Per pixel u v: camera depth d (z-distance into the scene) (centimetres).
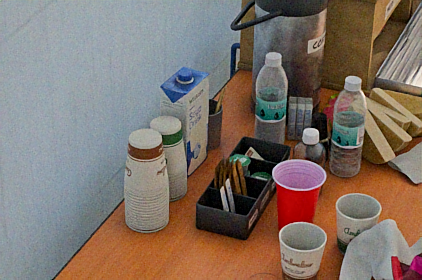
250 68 232.0
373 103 207.1
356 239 171.4
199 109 191.1
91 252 175.4
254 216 180.0
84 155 190.0
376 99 208.2
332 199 189.9
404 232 181.4
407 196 191.0
